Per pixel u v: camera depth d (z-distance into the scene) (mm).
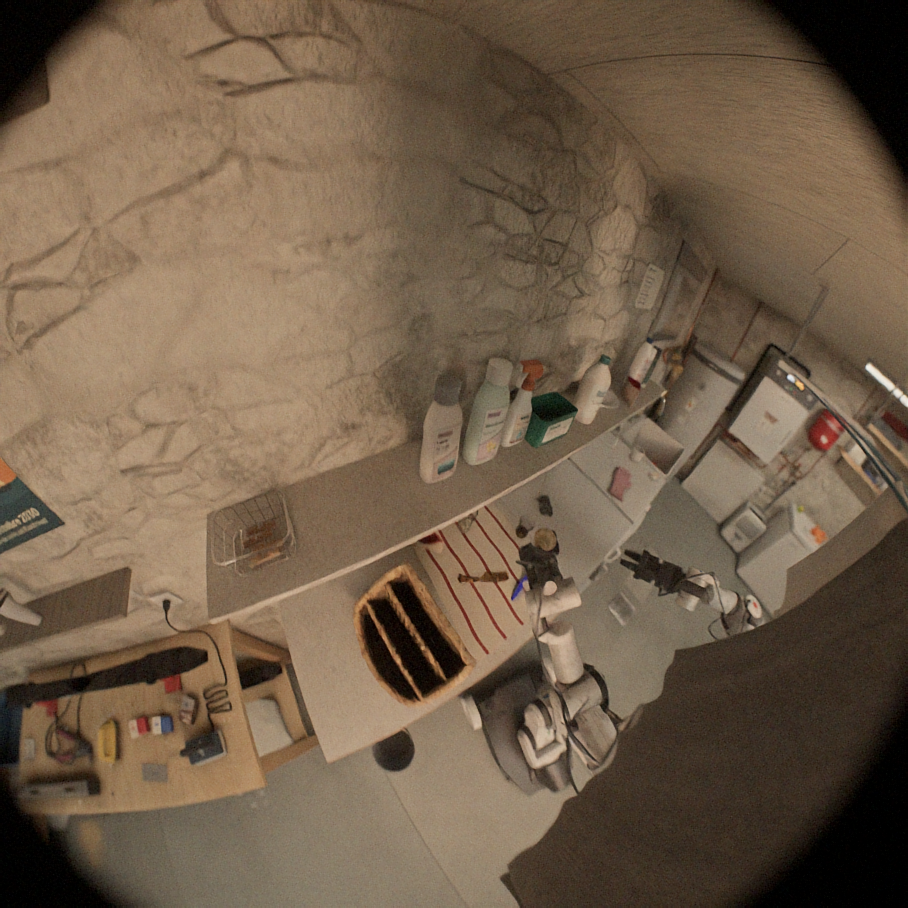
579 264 642
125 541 397
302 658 681
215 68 104
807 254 289
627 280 812
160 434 355
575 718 396
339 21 122
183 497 450
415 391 645
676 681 259
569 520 1213
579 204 504
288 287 359
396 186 335
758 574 1458
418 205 373
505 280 566
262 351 397
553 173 421
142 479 369
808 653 79
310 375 477
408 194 352
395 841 631
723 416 2041
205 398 380
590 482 1403
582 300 751
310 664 673
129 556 421
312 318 413
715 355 1649
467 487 646
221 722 520
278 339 402
